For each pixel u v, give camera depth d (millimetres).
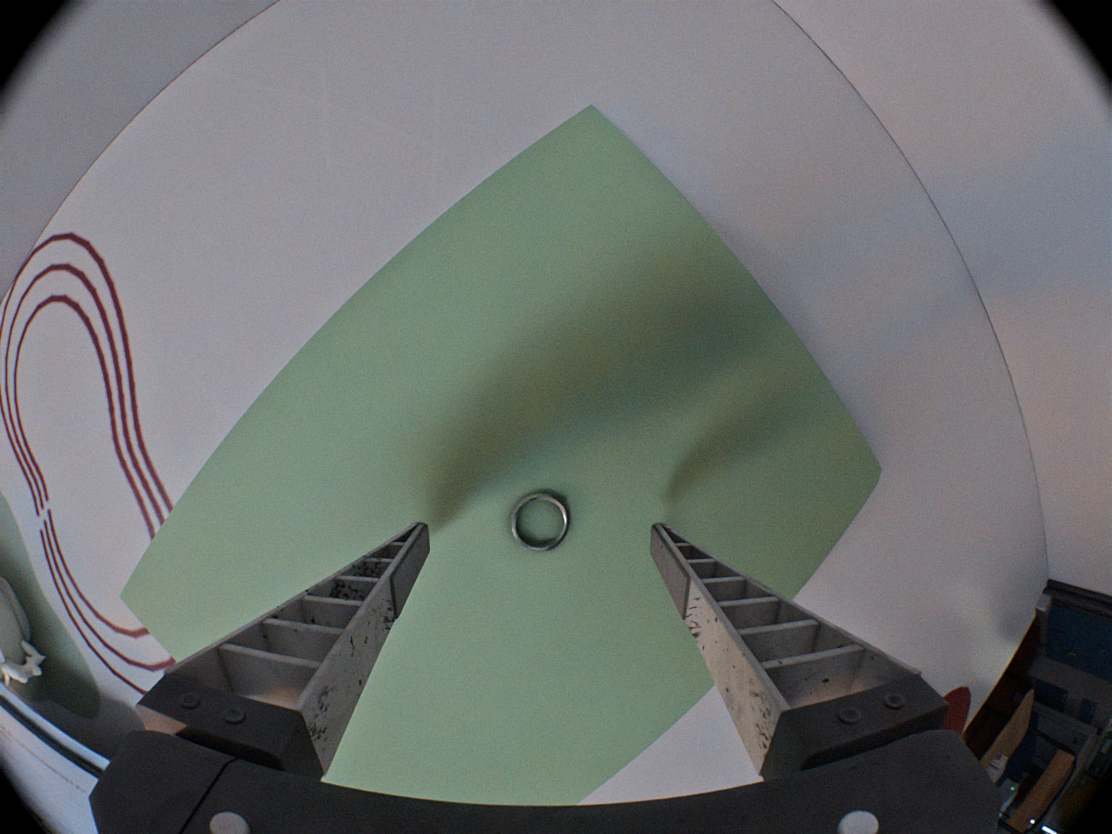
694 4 215
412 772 193
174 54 141
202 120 167
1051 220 169
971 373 269
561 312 197
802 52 231
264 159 178
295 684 83
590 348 200
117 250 162
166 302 172
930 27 150
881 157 245
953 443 266
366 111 186
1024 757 1432
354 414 183
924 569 266
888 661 80
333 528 183
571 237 196
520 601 199
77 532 163
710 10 217
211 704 63
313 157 183
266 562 178
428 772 195
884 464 251
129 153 158
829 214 236
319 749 71
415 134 192
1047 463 282
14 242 124
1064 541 290
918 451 258
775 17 227
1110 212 114
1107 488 212
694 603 127
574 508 202
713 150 220
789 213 230
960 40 139
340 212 188
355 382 182
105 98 122
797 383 221
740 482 217
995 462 282
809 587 243
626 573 208
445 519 192
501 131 199
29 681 145
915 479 258
